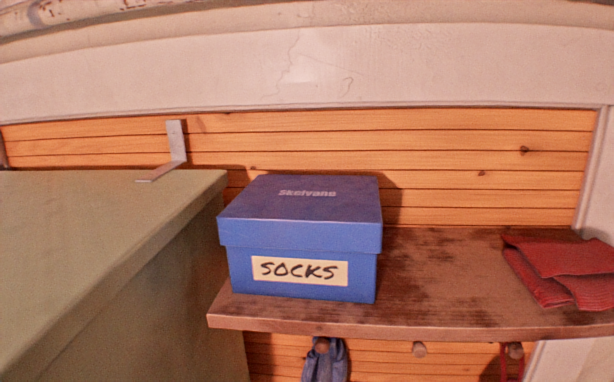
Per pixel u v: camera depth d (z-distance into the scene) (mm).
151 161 539
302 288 360
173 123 486
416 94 430
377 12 420
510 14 397
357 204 360
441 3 405
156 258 309
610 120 403
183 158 503
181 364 351
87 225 299
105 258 243
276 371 671
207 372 418
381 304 352
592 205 447
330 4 424
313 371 607
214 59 448
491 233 484
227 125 500
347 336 332
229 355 499
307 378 566
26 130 552
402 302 353
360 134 478
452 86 420
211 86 462
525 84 406
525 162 459
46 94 500
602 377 579
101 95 488
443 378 621
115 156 545
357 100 443
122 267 243
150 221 304
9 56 507
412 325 320
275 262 354
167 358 323
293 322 335
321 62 432
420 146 473
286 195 394
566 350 541
